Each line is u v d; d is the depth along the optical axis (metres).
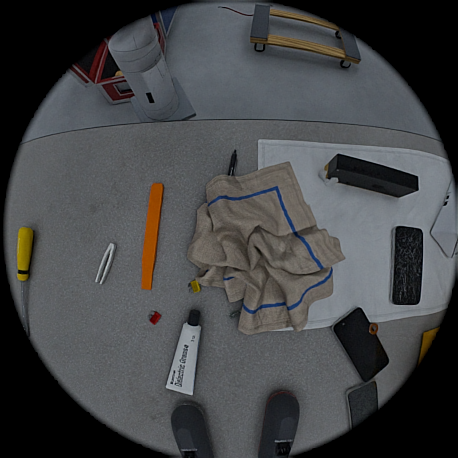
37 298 0.340
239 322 0.322
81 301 0.341
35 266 0.348
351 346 0.322
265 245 0.310
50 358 0.325
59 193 0.366
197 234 0.333
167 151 0.375
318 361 0.327
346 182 0.353
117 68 1.198
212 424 0.313
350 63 1.185
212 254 0.318
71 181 0.369
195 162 0.372
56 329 0.333
